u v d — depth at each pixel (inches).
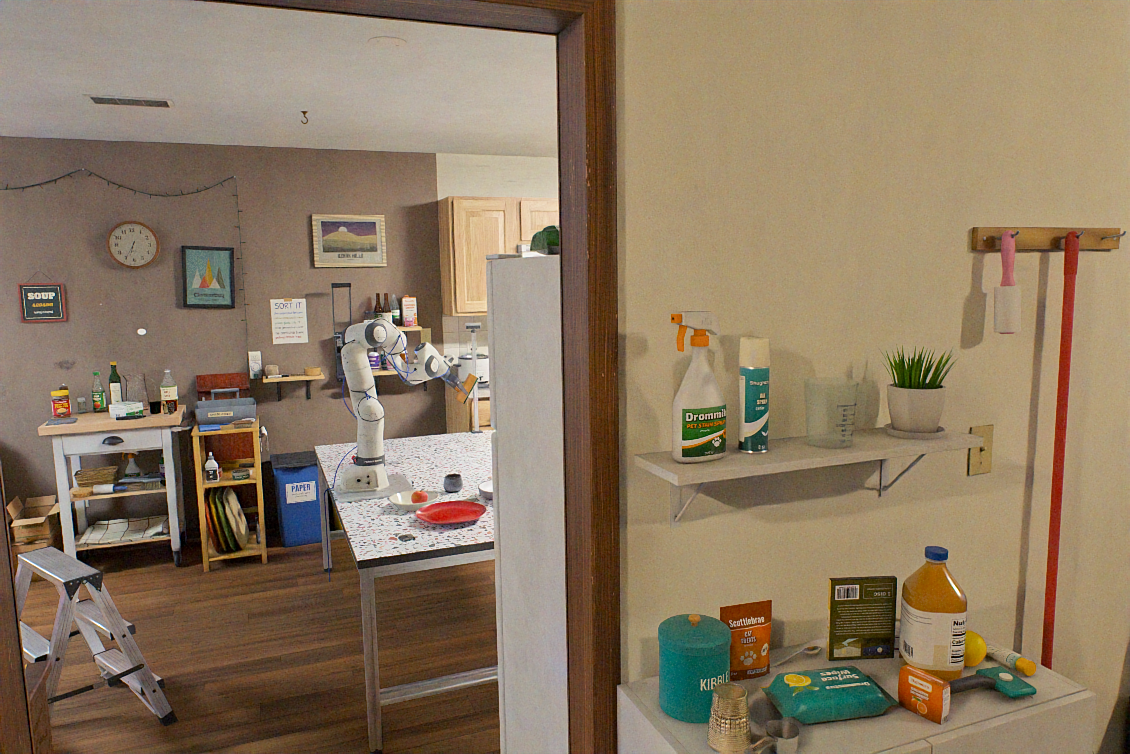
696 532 61.35
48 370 179.94
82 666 132.98
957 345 69.01
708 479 53.21
